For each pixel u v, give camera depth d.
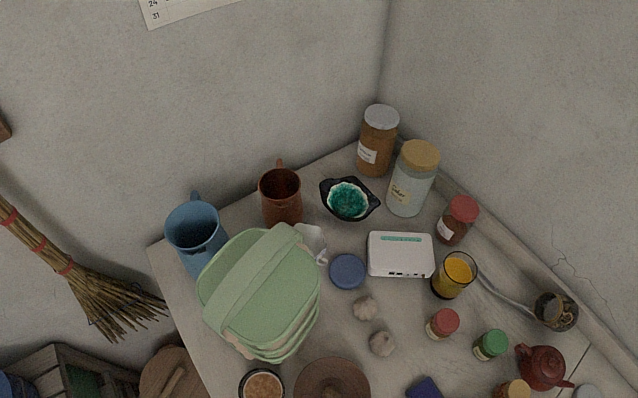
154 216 0.721
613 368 0.522
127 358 1.079
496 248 0.743
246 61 0.603
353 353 0.595
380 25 0.743
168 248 0.741
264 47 0.605
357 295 0.675
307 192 0.856
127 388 1.107
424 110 0.790
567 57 0.433
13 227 0.420
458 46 0.614
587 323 0.565
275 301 0.448
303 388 0.536
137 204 0.666
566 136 0.497
